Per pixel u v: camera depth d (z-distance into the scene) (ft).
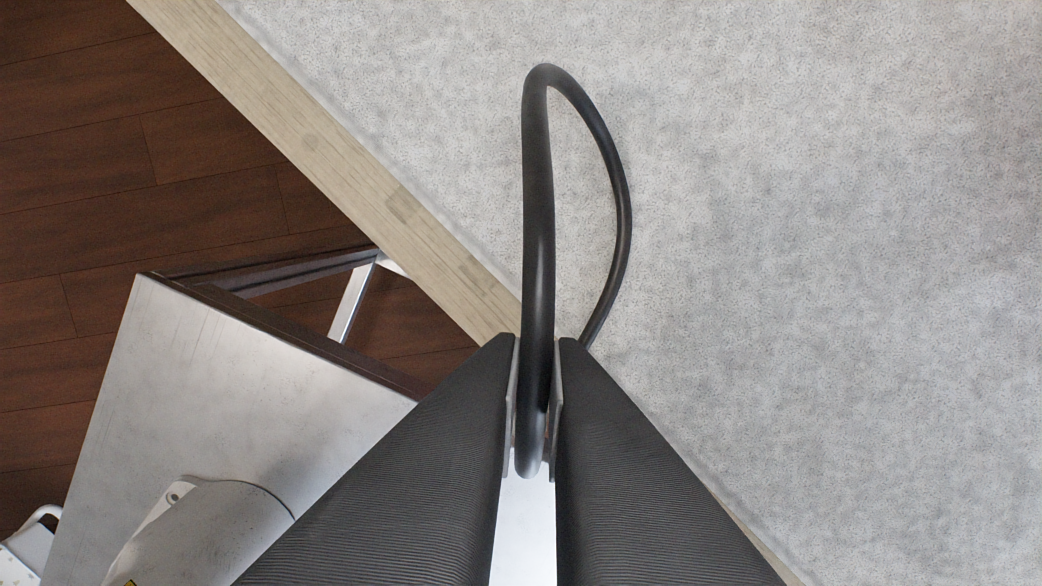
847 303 0.746
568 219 0.758
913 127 0.702
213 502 1.450
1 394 4.264
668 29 0.705
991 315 0.733
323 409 1.476
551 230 0.330
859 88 0.699
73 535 1.612
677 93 0.718
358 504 0.174
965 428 0.762
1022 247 0.716
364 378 1.453
